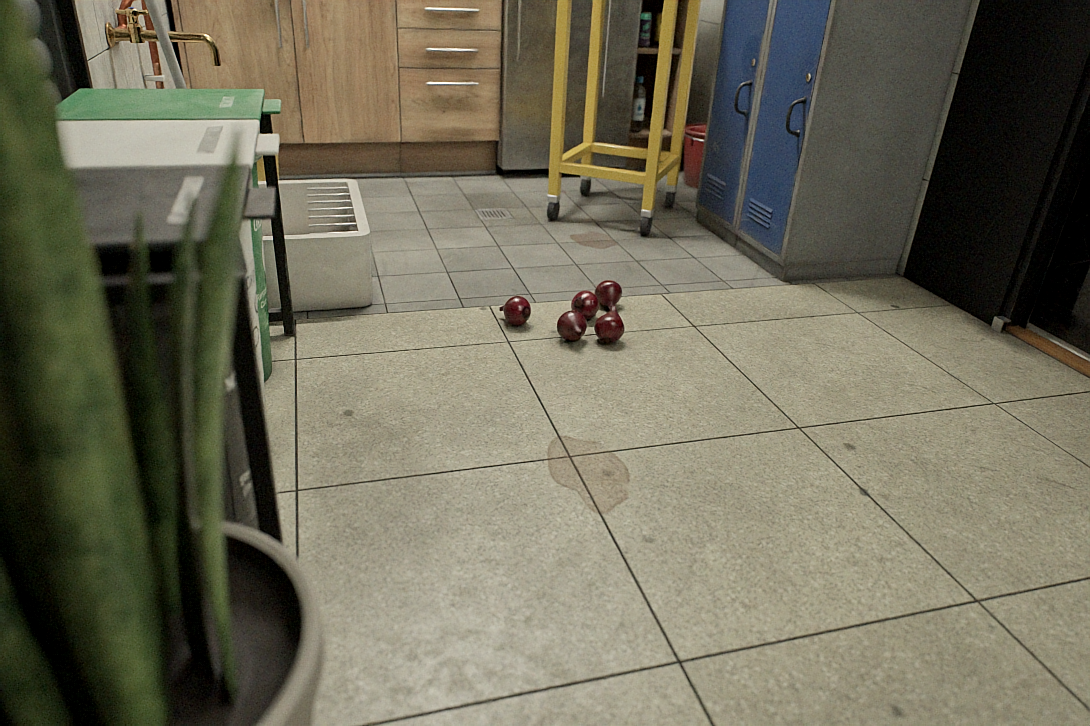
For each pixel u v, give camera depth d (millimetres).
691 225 2812
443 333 1940
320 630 656
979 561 1281
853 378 1828
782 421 1643
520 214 2834
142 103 1416
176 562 646
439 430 1552
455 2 2920
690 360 1871
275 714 578
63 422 434
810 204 2260
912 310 2208
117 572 504
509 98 3098
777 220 2337
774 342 1981
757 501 1396
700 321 2075
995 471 1515
